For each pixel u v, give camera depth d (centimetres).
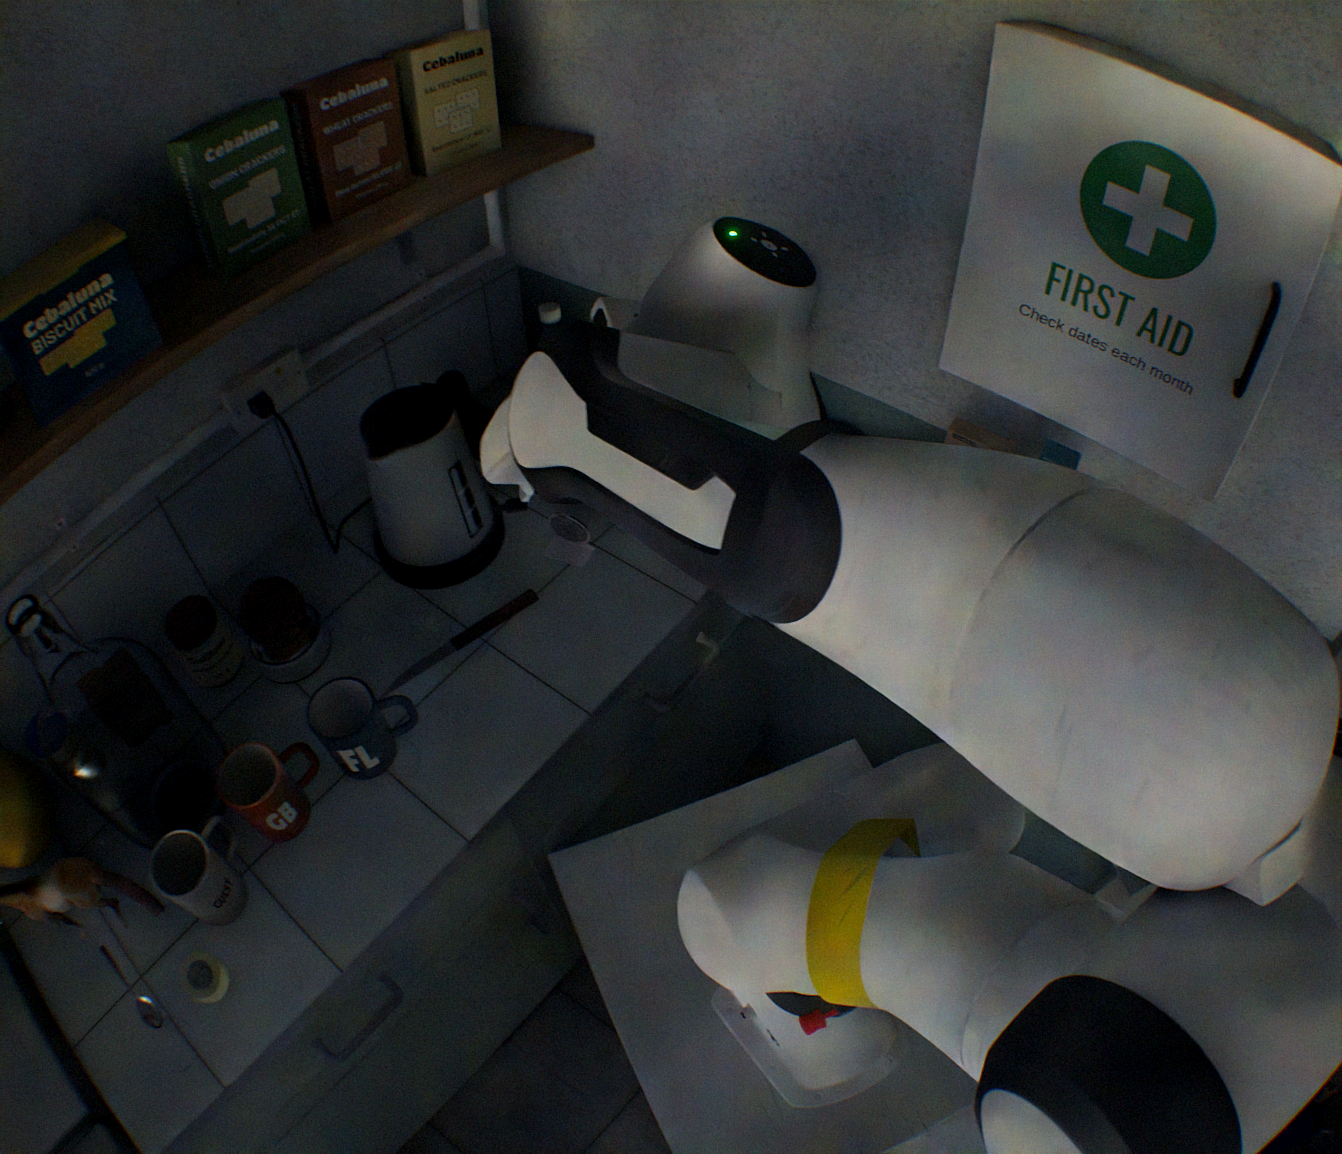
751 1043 69.9
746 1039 70.2
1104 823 19.0
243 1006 64.3
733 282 42.6
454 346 120.3
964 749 24.7
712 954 44.4
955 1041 31.2
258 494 101.2
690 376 41.0
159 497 86.9
